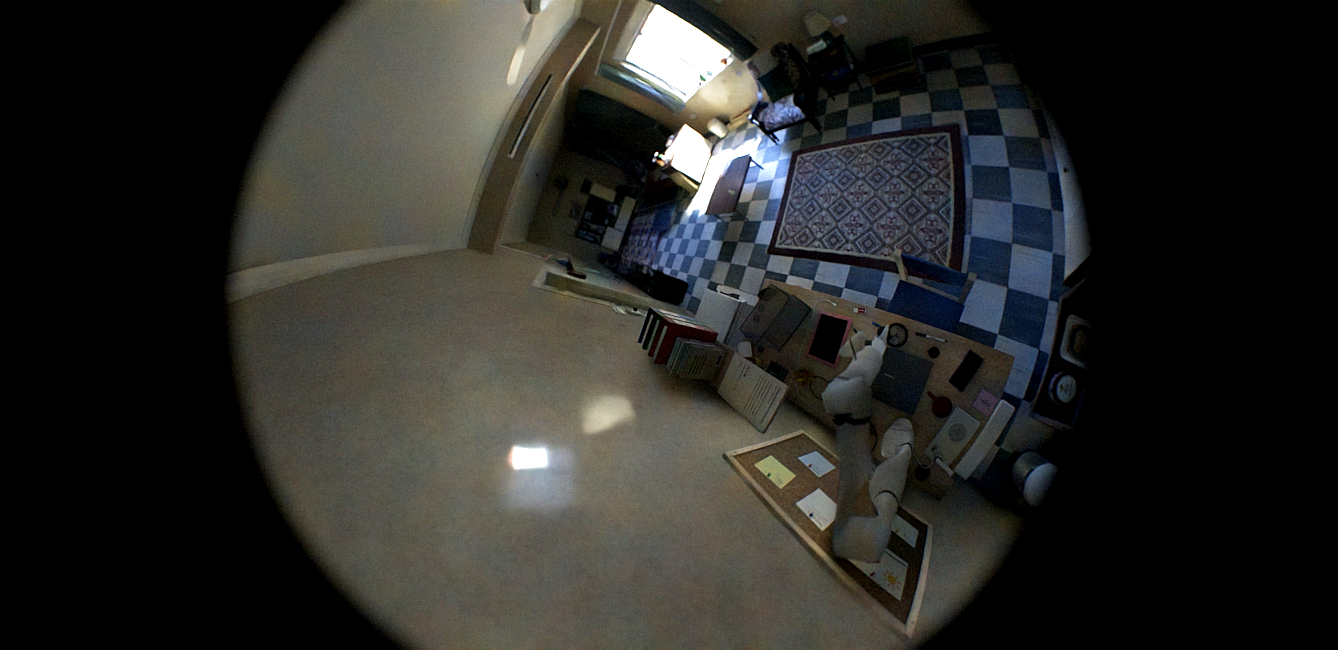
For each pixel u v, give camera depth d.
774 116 2.113
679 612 0.157
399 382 0.336
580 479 0.367
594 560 0.217
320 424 0.123
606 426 0.556
